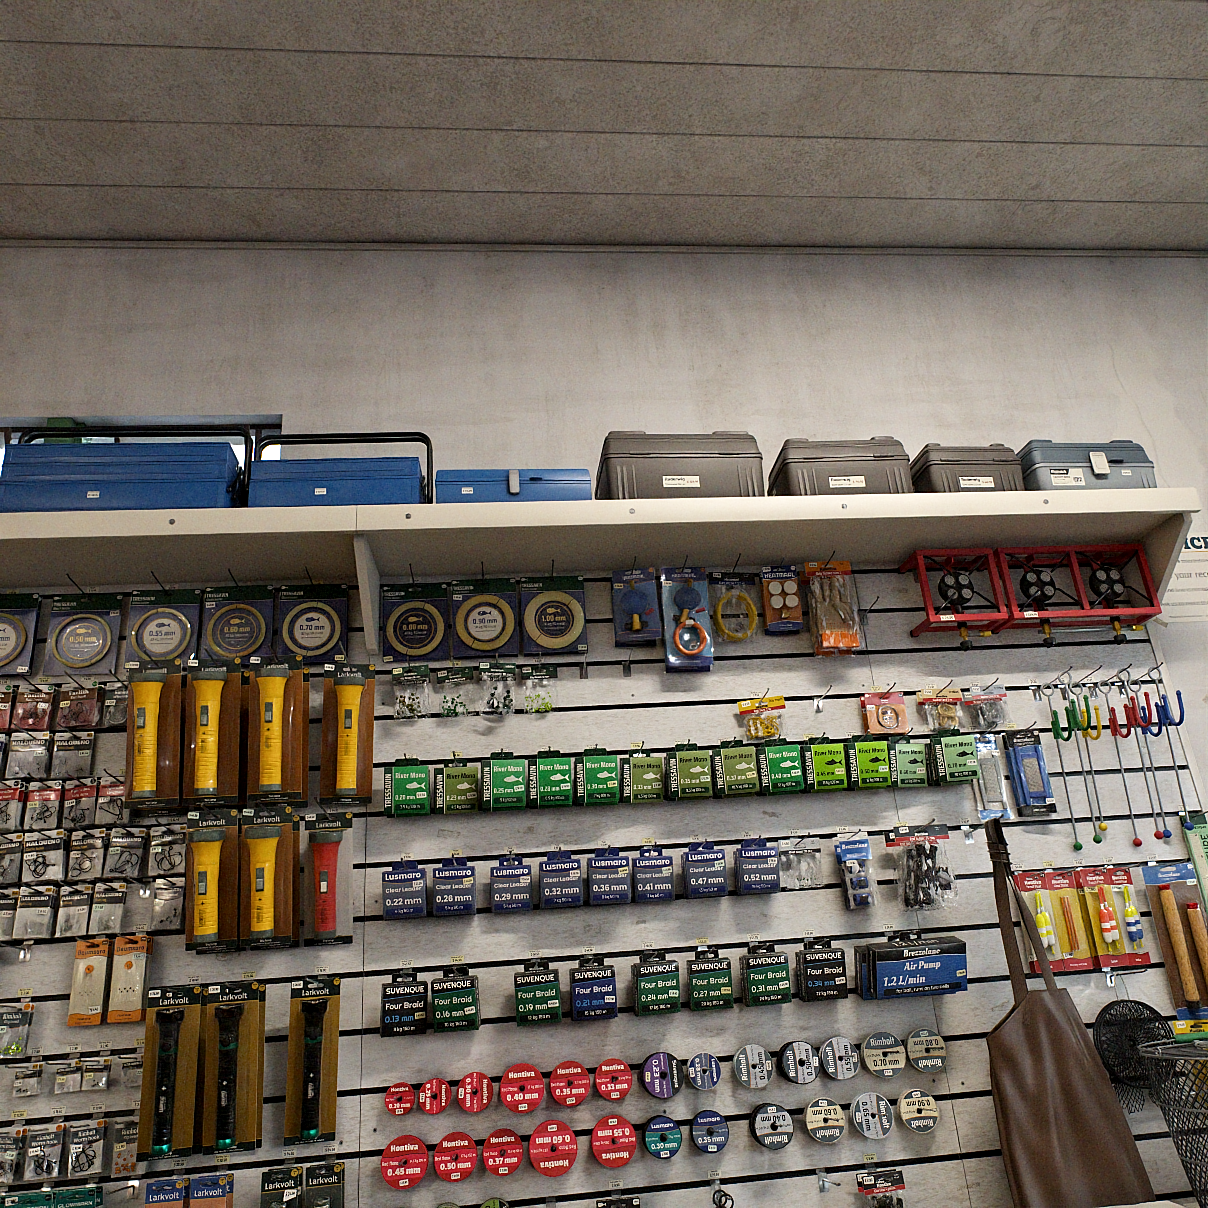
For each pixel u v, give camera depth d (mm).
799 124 2389
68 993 1874
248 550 2081
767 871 2022
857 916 2073
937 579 2409
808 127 2399
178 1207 1702
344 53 2118
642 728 2188
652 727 2192
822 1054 1932
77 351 2448
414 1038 1901
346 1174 1803
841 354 2675
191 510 1965
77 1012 1842
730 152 2456
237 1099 1765
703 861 2009
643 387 2570
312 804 2055
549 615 2234
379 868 2018
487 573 2296
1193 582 2499
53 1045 1838
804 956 1948
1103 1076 1860
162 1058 1727
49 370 2420
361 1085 1861
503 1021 1940
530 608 2224
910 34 2175
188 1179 1748
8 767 1992
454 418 2478
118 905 1919
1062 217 2768
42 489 1988
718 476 2161
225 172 2397
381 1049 1889
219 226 2563
